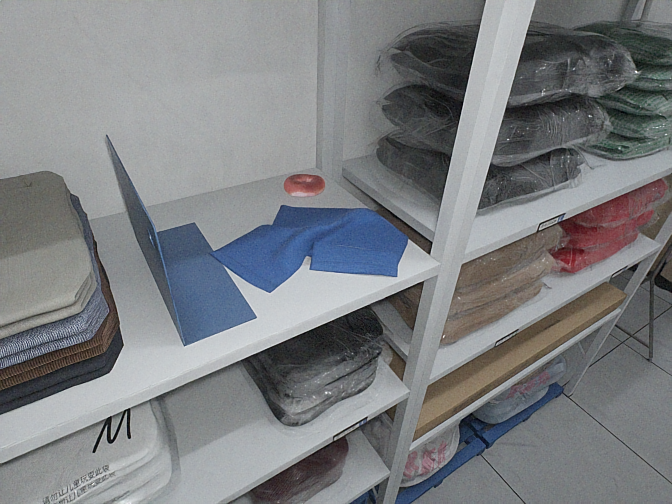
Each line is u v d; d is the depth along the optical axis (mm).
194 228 815
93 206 821
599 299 1650
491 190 855
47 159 737
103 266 717
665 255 2069
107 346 531
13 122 684
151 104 781
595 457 1844
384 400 965
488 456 1827
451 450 1699
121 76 732
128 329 607
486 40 554
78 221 612
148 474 714
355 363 879
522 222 889
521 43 573
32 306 452
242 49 818
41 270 499
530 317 1202
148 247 602
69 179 773
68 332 476
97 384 533
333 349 858
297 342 867
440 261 763
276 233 798
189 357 572
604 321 1672
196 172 899
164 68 762
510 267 1045
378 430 1633
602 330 1829
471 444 1815
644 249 1502
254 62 843
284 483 1026
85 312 495
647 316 2574
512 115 830
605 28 1125
